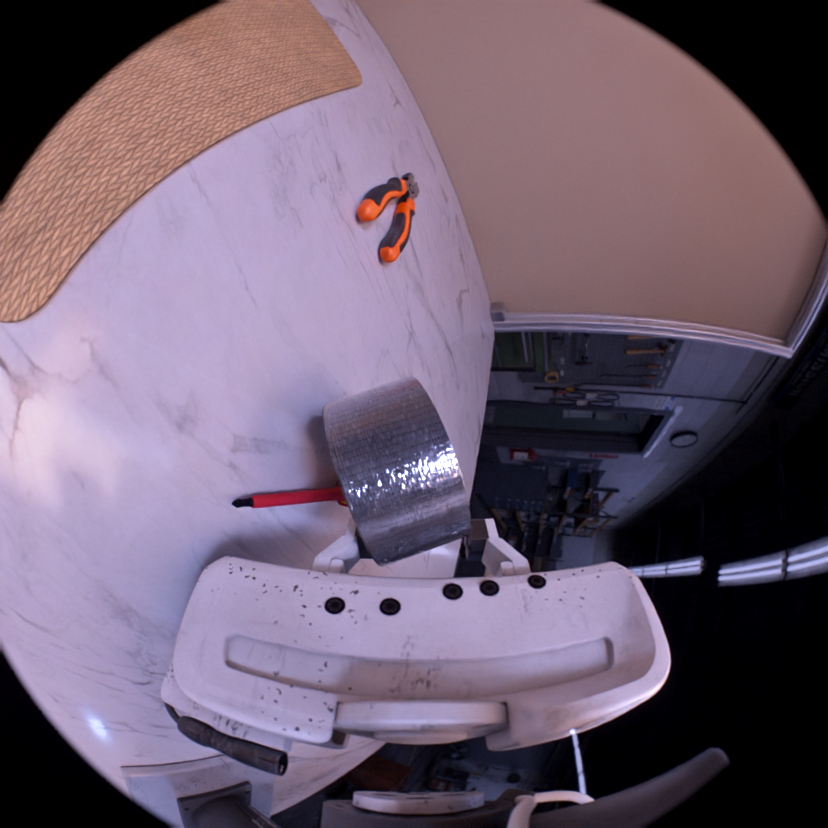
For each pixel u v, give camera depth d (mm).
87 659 55
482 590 110
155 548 113
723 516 2835
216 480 152
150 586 106
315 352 222
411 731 61
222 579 107
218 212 128
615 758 2513
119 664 72
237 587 104
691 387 1653
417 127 342
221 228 133
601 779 2302
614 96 199
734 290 400
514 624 95
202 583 102
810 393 883
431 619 99
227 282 146
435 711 58
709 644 2034
